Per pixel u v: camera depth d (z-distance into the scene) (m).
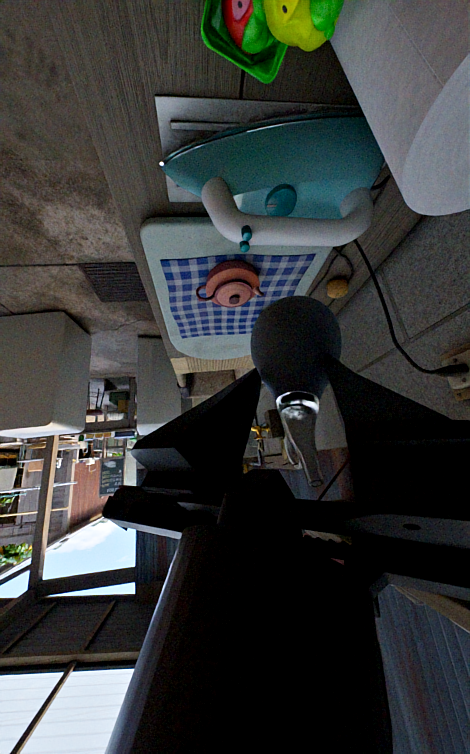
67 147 0.919
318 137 0.281
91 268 1.467
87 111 0.276
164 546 2.538
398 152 0.156
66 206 1.120
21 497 6.647
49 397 1.594
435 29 0.123
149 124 0.292
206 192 0.293
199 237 0.409
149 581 2.434
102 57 0.241
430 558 0.060
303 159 0.283
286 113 0.292
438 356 0.444
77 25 0.223
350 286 0.626
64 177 1.011
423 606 0.525
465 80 0.119
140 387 2.086
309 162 0.283
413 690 0.561
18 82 0.758
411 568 0.061
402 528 0.055
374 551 0.066
